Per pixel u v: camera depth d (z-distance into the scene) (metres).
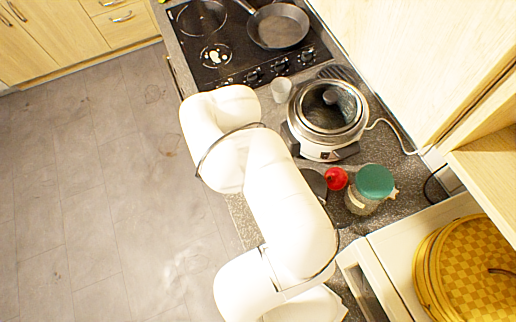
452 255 0.477
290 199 0.341
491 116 0.307
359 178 0.746
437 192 0.882
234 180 0.379
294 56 1.137
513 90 0.269
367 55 0.425
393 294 0.550
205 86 1.111
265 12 1.215
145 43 2.483
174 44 1.223
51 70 2.293
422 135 0.380
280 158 0.381
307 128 0.818
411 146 0.950
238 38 1.200
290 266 0.339
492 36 0.247
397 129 0.979
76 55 2.269
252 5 1.274
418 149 0.936
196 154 0.398
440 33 0.295
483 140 0.376
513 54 0.249
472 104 0.316
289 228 0.324
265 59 1.143
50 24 2.015
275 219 0.336
